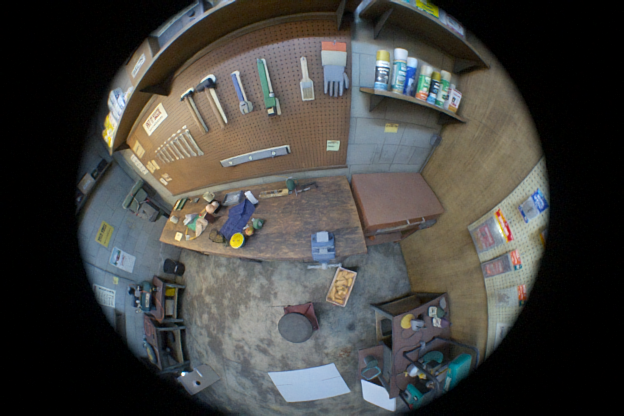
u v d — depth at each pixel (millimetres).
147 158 534
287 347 772
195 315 881
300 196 947
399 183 881
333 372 498
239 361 541
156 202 1163
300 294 1201
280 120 619
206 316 918
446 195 661
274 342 811
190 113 433
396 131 668
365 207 783
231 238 700
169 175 807
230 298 1153
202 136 600
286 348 763
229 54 231
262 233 784
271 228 802
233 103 479
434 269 730
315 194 943
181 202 1126
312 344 796
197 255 1547
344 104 545
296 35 215
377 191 854
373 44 229
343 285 1210
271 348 752
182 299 1000
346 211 822
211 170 875
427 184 842
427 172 858
